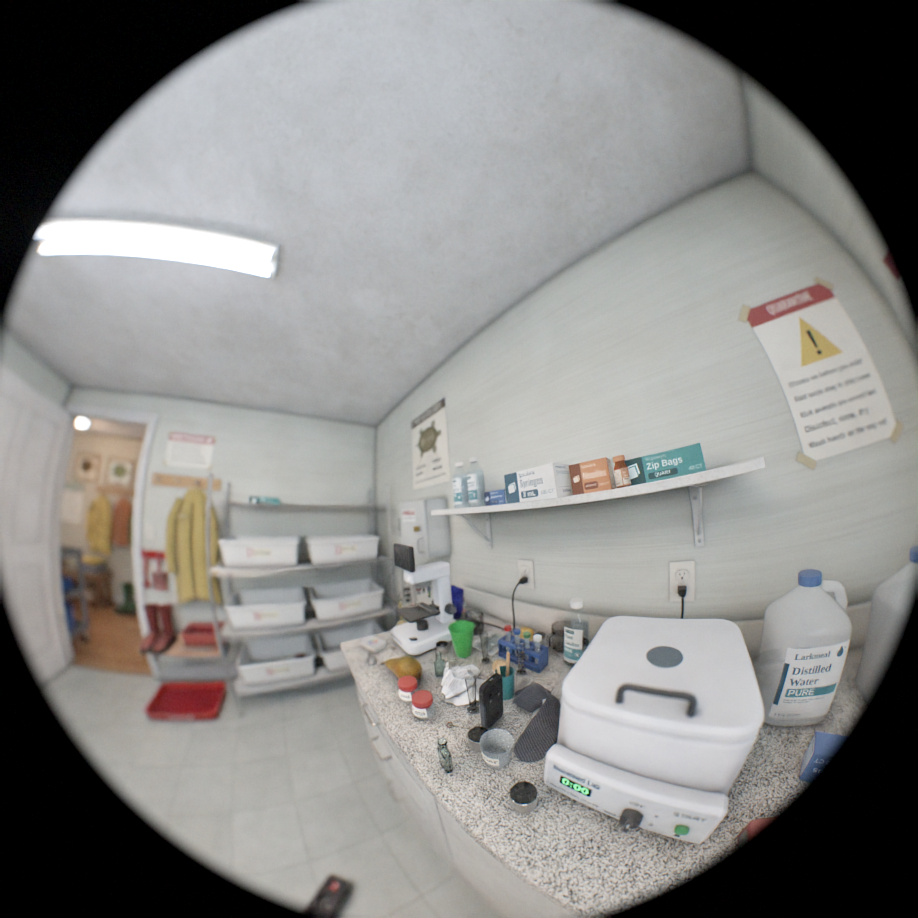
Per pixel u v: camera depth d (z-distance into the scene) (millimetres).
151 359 609
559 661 464
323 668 1096
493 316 998
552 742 213
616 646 259
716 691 89
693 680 123
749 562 253
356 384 1474
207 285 468
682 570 382
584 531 629
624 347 556
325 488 1799
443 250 643
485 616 834
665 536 440
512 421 902
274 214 360
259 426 1506
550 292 771
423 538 1080
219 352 831
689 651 173
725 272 271
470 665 486
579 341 680
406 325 1015
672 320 429
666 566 422
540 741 222
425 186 407
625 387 559
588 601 574
